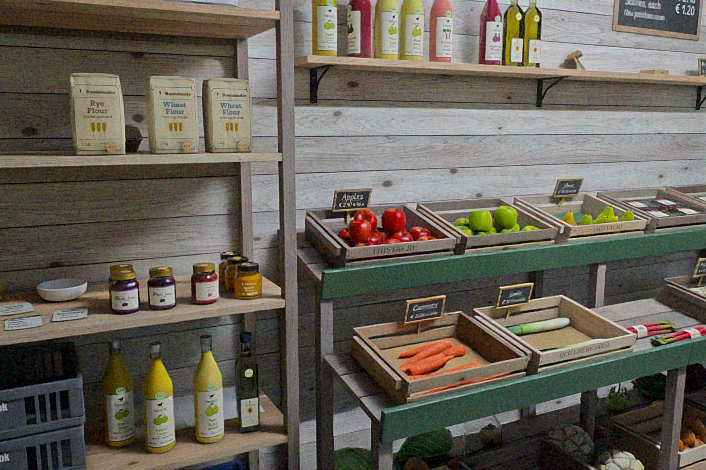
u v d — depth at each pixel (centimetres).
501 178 241.9
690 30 275.6
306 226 197.7
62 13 143.2
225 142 155.0
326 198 209.7
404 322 177.2
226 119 154.1
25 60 164.5
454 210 234.2
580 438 220.4
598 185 266.0
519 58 220.9
